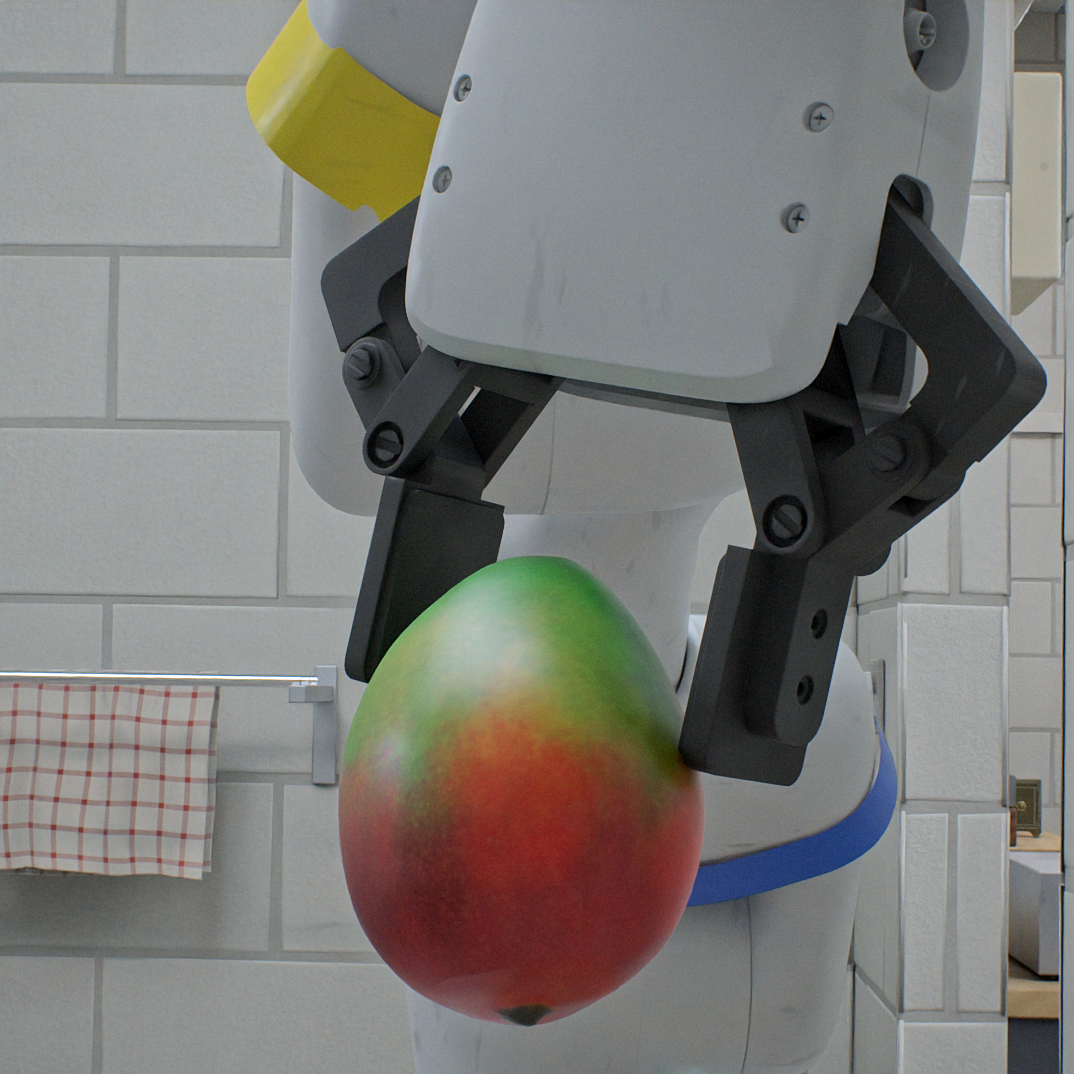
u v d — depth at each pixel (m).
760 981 1.071
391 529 0.543
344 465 0.871
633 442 0.875
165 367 3.638
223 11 3.662
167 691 3.502
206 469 3.629
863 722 1.029
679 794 0.492
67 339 3.645
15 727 3.505
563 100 0.522
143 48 3.662
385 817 0.494
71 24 3.668
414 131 0.817
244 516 3.625
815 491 0.491
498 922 0.481
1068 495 1.946
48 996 3.599
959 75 0.510
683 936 1.073
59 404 3.641
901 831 3.051
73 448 3.636
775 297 0.491
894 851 3.098
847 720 1.022
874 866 3.319
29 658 3.624
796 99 0.493
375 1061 3.582
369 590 0.544
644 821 0.483
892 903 3.108
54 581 3.627
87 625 3.624
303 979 3.590
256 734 3.608
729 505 3.607
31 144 3.660
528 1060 1.065
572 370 0.521
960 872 3.048
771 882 1.037
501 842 0.480
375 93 0.811
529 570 0.521
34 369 3.644
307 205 0.843
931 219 0.508
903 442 0.485
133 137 3.656
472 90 0.540
